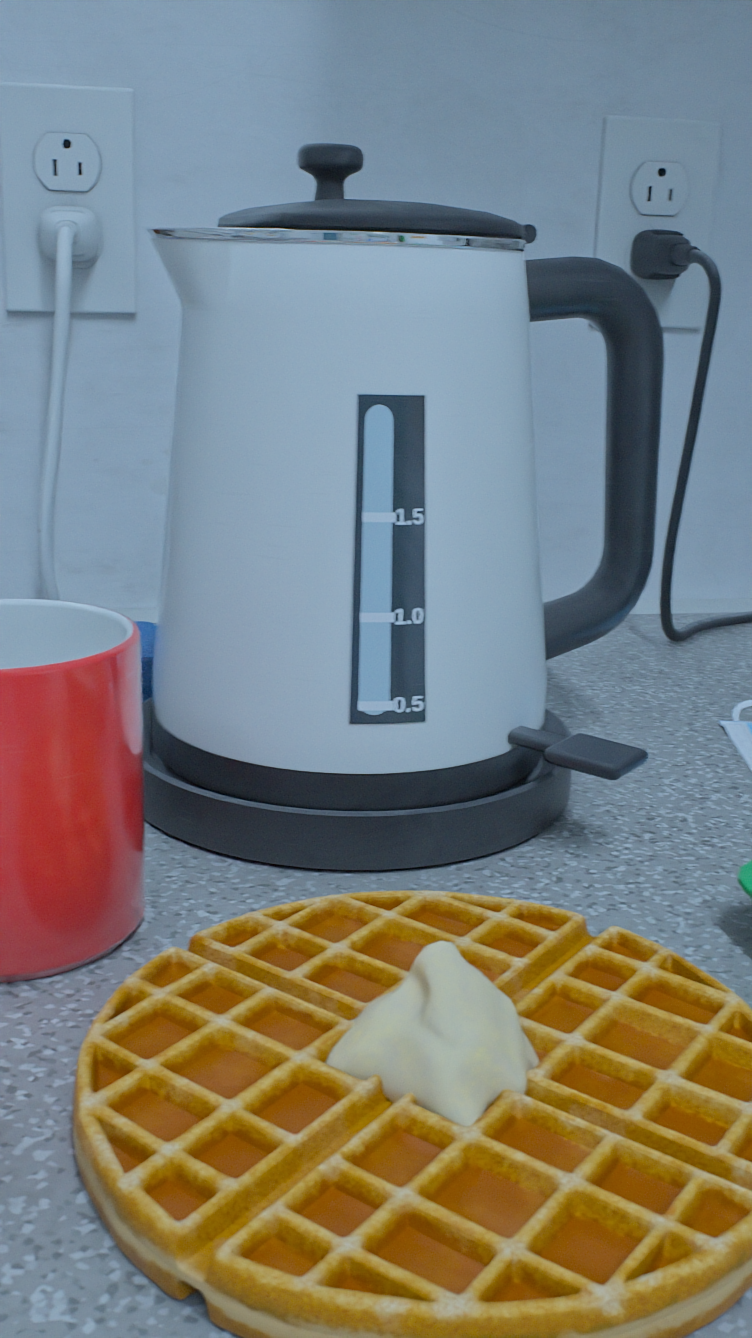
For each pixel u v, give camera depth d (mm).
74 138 687
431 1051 307
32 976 381
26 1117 321
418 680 454
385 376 433
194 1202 277
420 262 430
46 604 425
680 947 414
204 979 358
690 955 409
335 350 431
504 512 465
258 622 454
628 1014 348
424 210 433
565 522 807
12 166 687
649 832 499
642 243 746
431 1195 278
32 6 672
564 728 540
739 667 714
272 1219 266
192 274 449
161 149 703
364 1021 320
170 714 490
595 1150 289
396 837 454
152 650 596
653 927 426
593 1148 296
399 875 457
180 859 463
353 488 439
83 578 762
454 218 433
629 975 368
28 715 357
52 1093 331
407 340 432
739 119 755
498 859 472
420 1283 249
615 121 738
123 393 737
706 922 430
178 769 489
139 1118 303
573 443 793
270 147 713
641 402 534
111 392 735
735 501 824
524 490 476
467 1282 257
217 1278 254
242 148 711
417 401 436
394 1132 300
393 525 442
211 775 475
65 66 683
